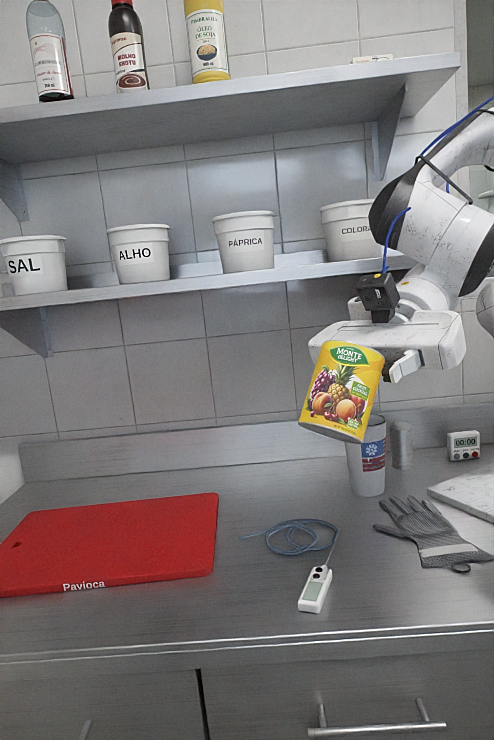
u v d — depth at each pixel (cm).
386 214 66.9
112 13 92.4
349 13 103.9
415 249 67.5
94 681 65.3
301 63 106.0
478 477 97.6
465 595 66.2
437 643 61.8
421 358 58.2
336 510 93.4
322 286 114.7
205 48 91.9
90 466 122.9
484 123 69.6
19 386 121.5
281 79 83.1
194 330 117.5
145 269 98.5
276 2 103.9
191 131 101.4
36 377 120.9
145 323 117.6
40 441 124.0
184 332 117.7
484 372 117.3
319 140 108.8
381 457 96.1
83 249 114.8
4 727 67.2
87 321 117.9
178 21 105.2
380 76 82.6
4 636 67.7
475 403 117.8
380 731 60.3
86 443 121.8
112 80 107.8
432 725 60.2
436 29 104.0
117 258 99.4
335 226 96.8
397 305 67.3
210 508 96.3
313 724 65.5
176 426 122.2
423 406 119.3
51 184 112.3
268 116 97.0
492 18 354.1
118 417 122.2
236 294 115.6
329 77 82.8
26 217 113.7
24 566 82.3
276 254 113.5
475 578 69.5
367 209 94.5
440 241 64.7
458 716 64.6
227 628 64.7
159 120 92.8
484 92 491.2
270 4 104.0
